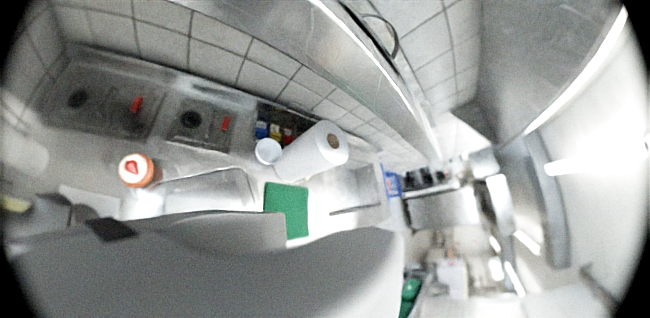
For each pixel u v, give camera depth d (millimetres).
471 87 462
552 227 702
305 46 68
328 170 883
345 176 980
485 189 2928
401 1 212
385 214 869
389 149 1158
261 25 53
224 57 299
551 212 768
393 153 1283
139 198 187
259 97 467
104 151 146
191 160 296
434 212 2848
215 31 232
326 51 72
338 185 899
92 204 103
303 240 436
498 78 270
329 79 93
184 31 204
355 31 75
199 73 320
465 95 517
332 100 533
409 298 1138
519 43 130
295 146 370
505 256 2468
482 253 4631
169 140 262
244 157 402
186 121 296
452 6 197
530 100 171
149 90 240
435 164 484
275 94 466
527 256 1520
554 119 694
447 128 858
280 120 500
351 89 104
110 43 124
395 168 2029
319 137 321
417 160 1717
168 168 251
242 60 322
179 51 241
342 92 496
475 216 2153
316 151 314
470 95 514
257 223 76
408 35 290
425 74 418
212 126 350
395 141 1004
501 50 196
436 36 281
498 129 400
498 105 336
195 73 315
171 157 262
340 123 701
